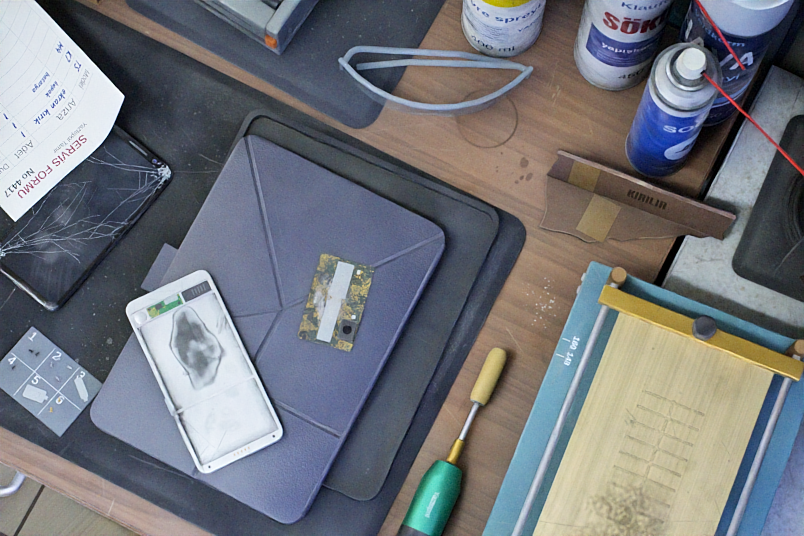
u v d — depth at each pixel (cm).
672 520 148.5
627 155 165.1
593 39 158.2
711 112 162.3
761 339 154.3
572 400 150.2
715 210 157.5
